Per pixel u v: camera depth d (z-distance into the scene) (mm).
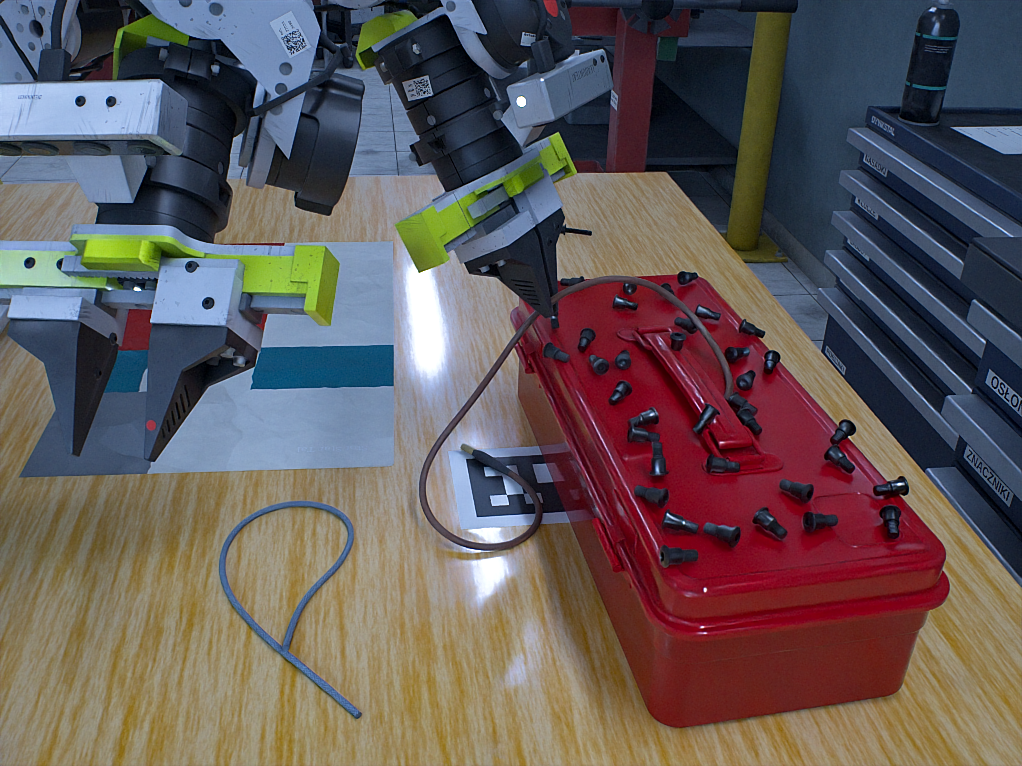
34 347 472
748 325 708
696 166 4164
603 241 1124
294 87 489
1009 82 2130
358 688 544
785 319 964
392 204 1207
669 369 649
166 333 461
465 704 537
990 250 955
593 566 620
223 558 628
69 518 663
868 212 1742
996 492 1009
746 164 3196
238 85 506
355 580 620
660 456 553
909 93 1650
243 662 558
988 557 658
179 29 465
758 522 517
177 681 543
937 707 544
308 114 507
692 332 711
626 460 573
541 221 669
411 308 958
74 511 670
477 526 671
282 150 502
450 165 637
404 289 995
